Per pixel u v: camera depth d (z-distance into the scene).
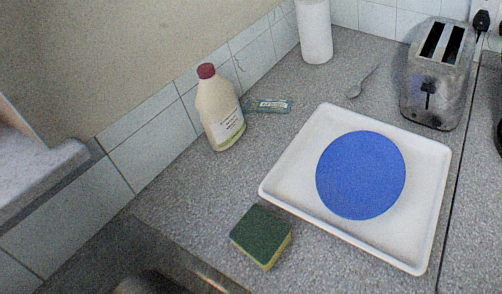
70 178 0.520
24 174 0.453
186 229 0.584
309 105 0.848
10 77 0.429
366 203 0.618
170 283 0.533
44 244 0.504
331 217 0.603
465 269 0.538
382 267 0.539
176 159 0.705
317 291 0.509
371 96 0.880
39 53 0.452
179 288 0.521
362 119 0.781
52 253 0.517
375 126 0.769
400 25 1.073
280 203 0.599
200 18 0.697
